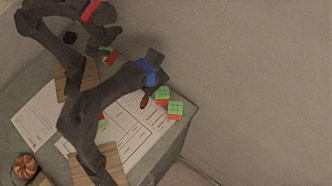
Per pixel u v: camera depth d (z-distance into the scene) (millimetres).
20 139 1034
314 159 883
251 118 975
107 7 763
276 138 958
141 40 1081
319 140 793
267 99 836
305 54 609
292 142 906
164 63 1098
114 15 799
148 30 994
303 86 688
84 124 620
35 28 889
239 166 1368
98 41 867
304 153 901
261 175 1275
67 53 1004
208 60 894
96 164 840
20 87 1144
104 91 676
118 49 1282
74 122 644
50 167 994
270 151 1053
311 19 527
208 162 1626
